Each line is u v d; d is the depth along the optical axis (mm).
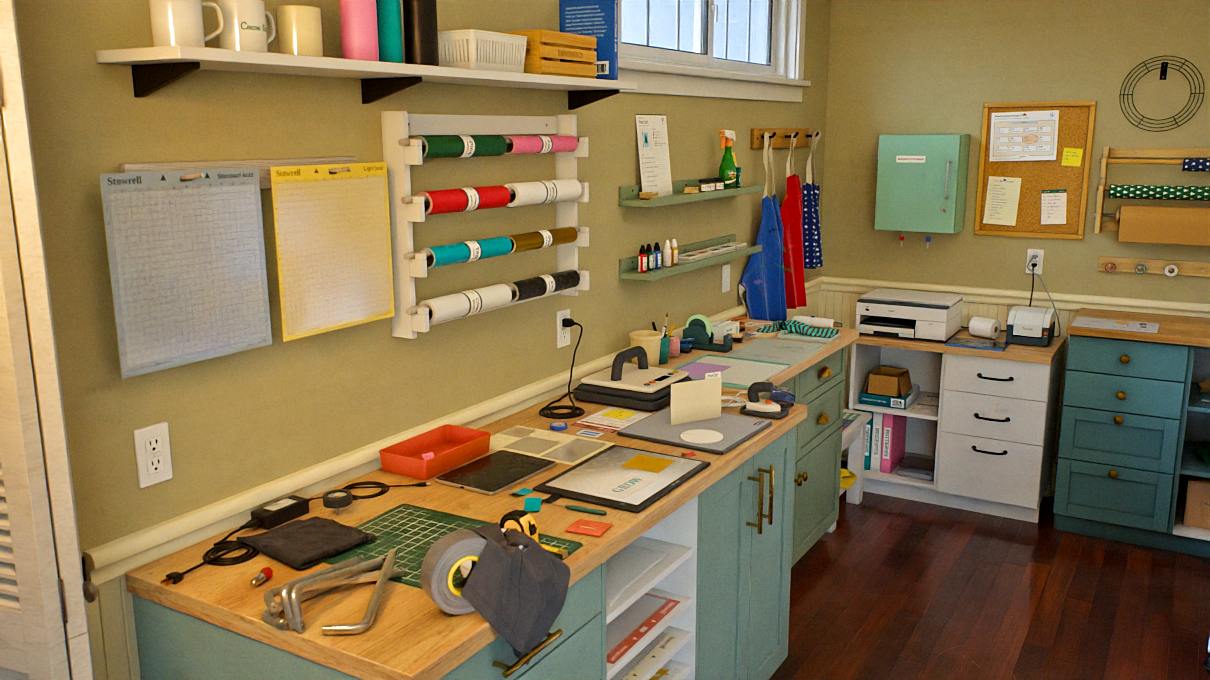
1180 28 4094
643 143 3337
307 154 2115
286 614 1595
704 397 2695
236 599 1703
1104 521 4109
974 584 3751
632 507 2086
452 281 2570
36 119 1624
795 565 3916
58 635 1485
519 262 2816
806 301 4942
